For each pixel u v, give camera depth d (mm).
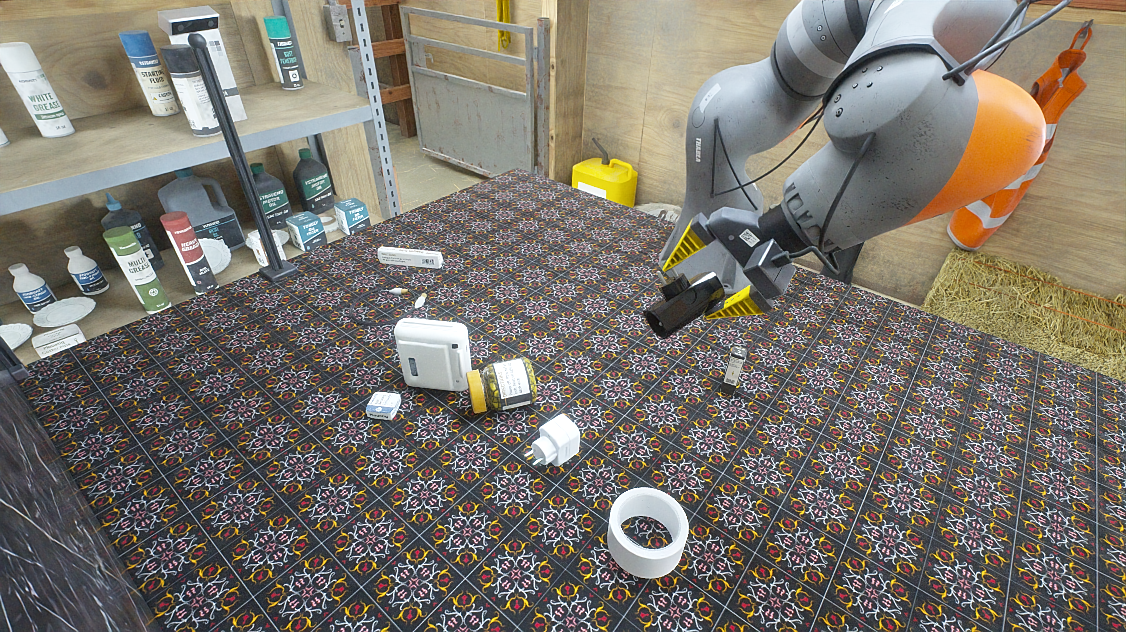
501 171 3307
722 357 1007
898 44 445
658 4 2587
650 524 724
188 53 1229
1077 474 811
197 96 1274
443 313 1093
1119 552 710
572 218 1454
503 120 3095
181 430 832
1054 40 1809
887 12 521
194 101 1276
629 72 2851
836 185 505
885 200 486
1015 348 1053
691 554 692
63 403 870
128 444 808
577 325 1073
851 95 472
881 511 750
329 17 1789
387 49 3670
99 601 431
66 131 1305
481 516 727
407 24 3232
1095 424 895
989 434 871
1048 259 2097
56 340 1277
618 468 797
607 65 2914
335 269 1216
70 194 1127
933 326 1104
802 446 840
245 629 605
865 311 1140
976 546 712
